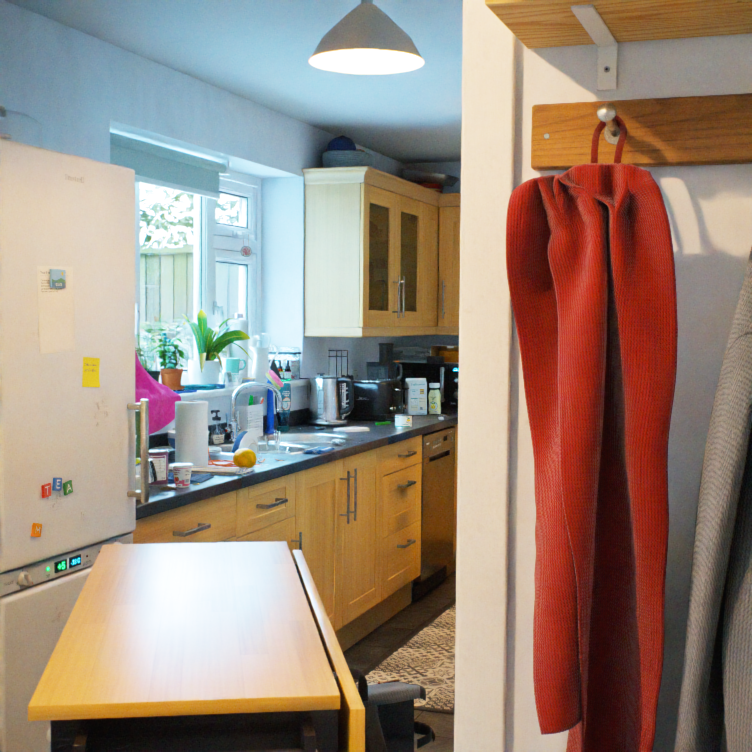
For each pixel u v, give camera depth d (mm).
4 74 3713
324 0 3673
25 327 2787
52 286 2871
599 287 1353
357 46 2635
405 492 5744
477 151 1497
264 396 5597
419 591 6103
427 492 6055
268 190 6036
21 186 2759
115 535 3184
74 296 2973
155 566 2386
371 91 5131
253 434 4885
